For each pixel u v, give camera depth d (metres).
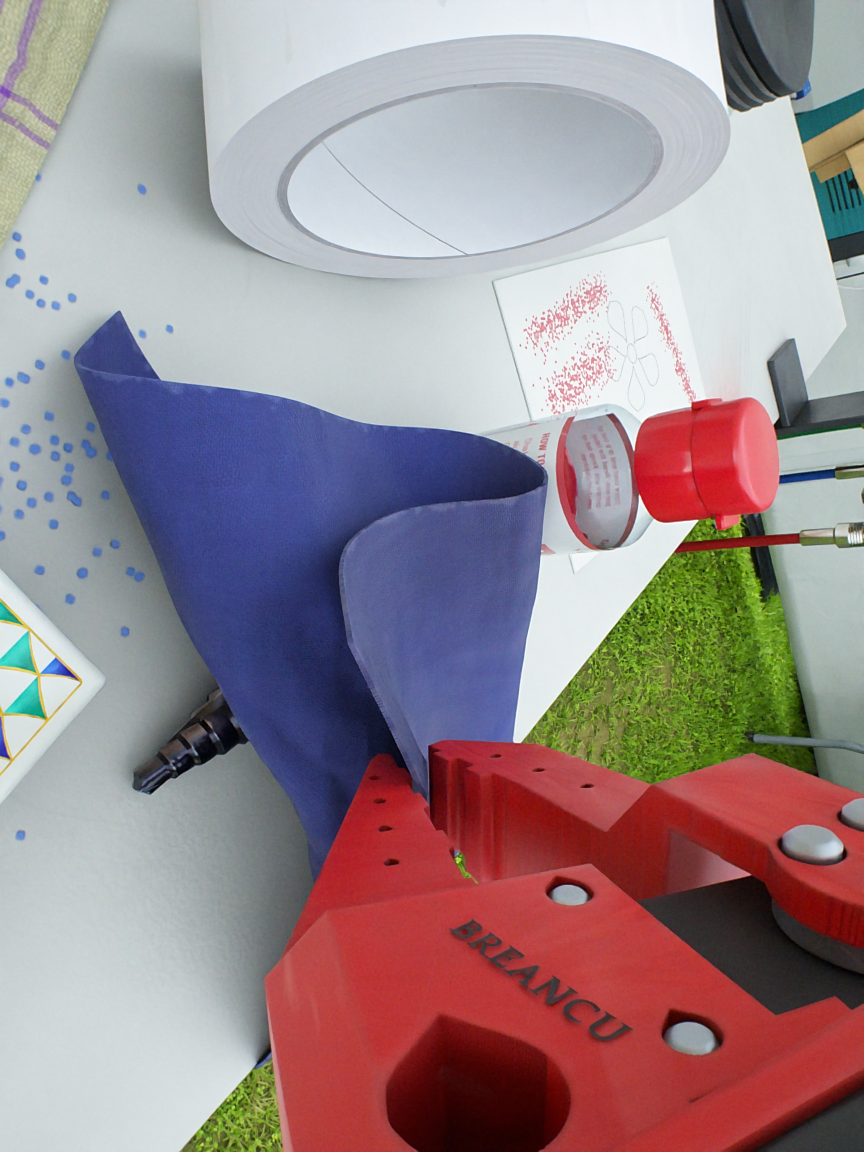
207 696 0.166
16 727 0.115
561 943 0.064
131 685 0.159
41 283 0.148
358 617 0.129
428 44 0.110
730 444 0.161
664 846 0.085
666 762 1.957
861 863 0.068
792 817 0.078
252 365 0.185
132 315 0.163
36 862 0.143
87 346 0.147
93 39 0.155
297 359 0.195
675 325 0.355
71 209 0.153
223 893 0.172
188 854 0.167
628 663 1.844
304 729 0.154
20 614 0.116
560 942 0.065
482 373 0.249
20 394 0.145
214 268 0.178
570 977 0.060
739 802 0.082
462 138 0.199
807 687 2.433
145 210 0.165
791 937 0.068
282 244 0.182
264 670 0.149
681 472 0.168
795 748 2.689
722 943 0.069
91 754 0.152
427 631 0.177
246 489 0.140
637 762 1.836
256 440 0.139
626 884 0.092
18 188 0.143
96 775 0.153
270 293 0.189
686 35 0.122
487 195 0.199
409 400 0.224
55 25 0.149
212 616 0.145
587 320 0.297
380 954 0.063
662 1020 0.054
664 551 0.338
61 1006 0.144
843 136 0.641
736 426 0.161
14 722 0.115
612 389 0.309
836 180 1.216
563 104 0.186
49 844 0.145
